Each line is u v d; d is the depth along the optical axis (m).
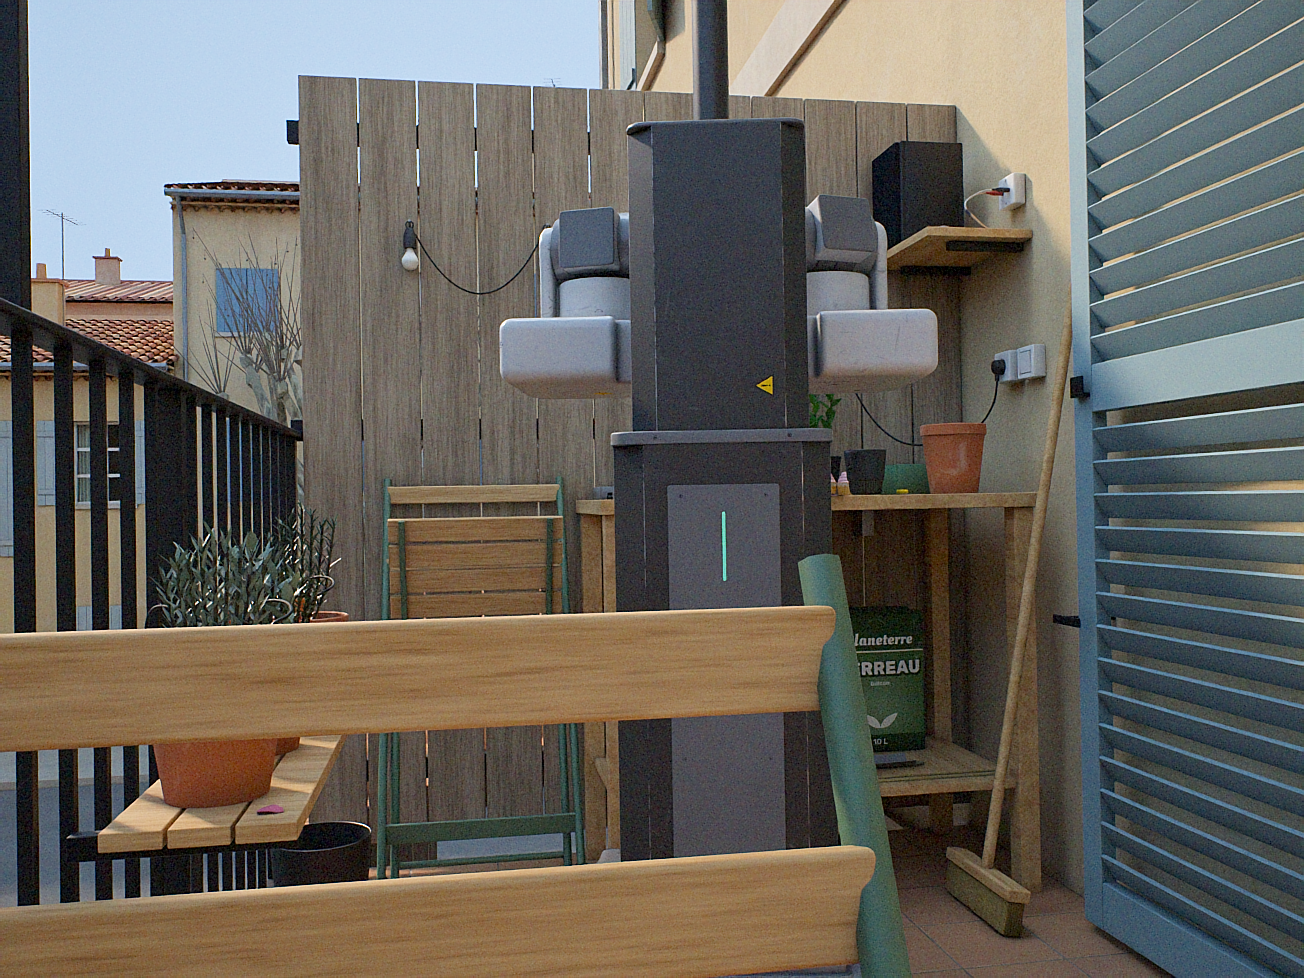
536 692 0.402
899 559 2.772
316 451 2.536
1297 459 1.584
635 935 0.370
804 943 0.380
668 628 0.411
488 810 2.592
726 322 1.364
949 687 2.740
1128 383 1.965
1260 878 1.690
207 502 1.696
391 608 2.361
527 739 2.609
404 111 2.579
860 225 1.603
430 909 0.358
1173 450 1.980
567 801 2.314
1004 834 2.624
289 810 1.068
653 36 7.754
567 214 1.616
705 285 1.366
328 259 2.546
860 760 0.401
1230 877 1.850
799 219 1.386
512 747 2.603
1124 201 1.980
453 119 2.598
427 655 0.396
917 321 1.475
